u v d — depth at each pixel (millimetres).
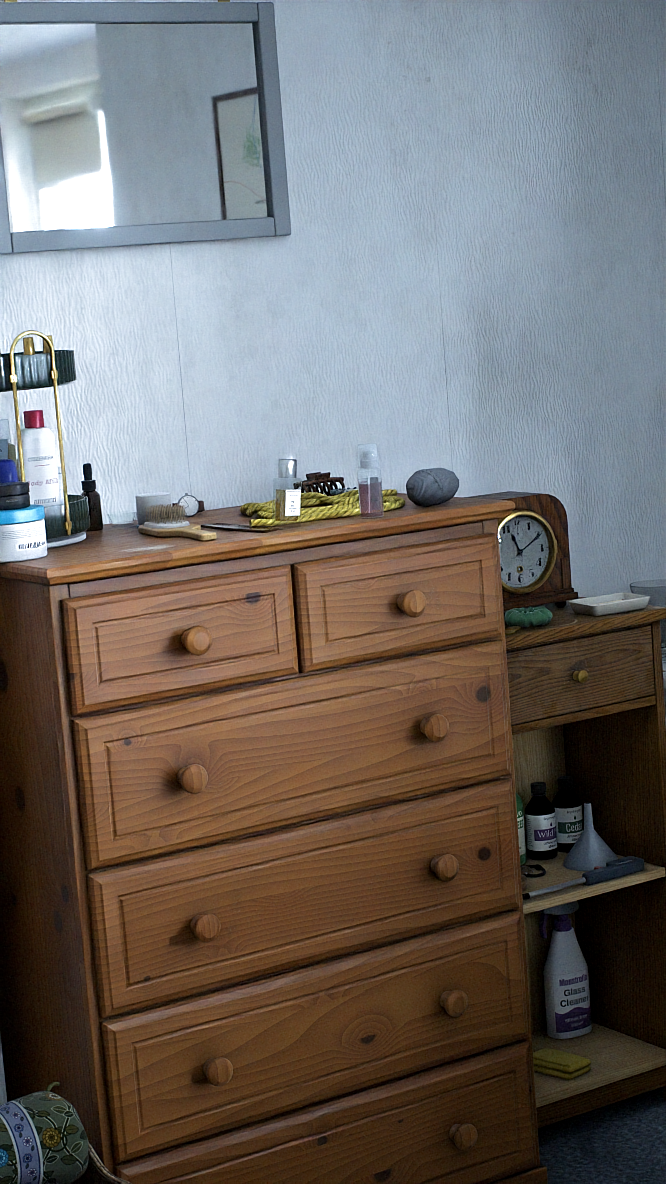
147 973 3166
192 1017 3211
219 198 3636
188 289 3636
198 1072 3224
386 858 3374
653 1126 3881
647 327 4165
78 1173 3022
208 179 3622
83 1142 3016
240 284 3687
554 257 4035
